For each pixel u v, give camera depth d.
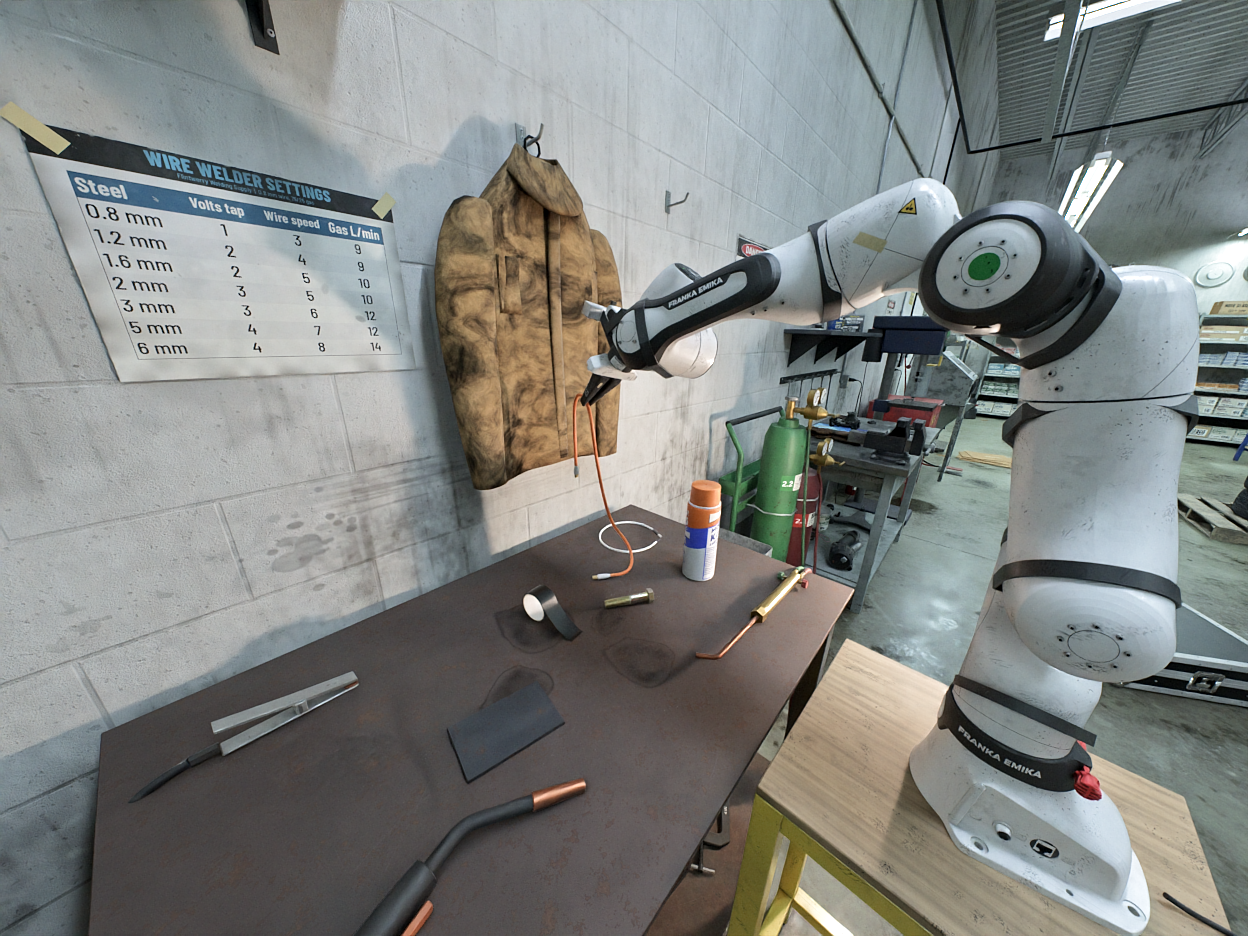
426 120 0.769
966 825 0.495
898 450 2.050
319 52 0.642
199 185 0.582
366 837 0.496
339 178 0.697
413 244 0.804
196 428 0.643
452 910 0.437
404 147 0.754
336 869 0.466
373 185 0.734
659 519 1.356
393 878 0.460
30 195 0.490
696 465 1.868
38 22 0.468
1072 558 0.360
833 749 0.594
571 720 0.652
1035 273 0.325
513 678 0.726
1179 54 4.733
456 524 1.026
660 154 1.233
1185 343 0.326
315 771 0.566
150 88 0.534
